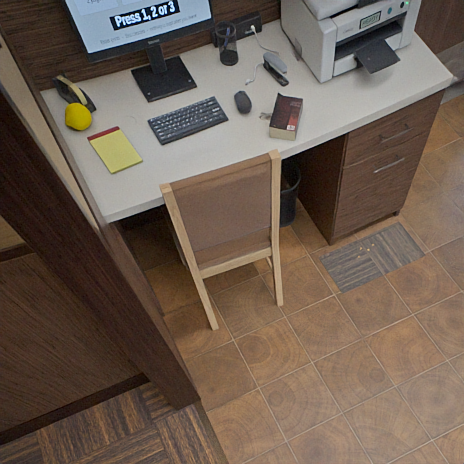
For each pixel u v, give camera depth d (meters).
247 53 1.859
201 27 1.711
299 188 2.464
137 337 1.361
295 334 2.191
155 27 1.649
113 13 1.576
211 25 1.721
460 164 2.634
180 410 2.026
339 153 1.895
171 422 2.003
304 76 1.811
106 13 1.569
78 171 1.491
